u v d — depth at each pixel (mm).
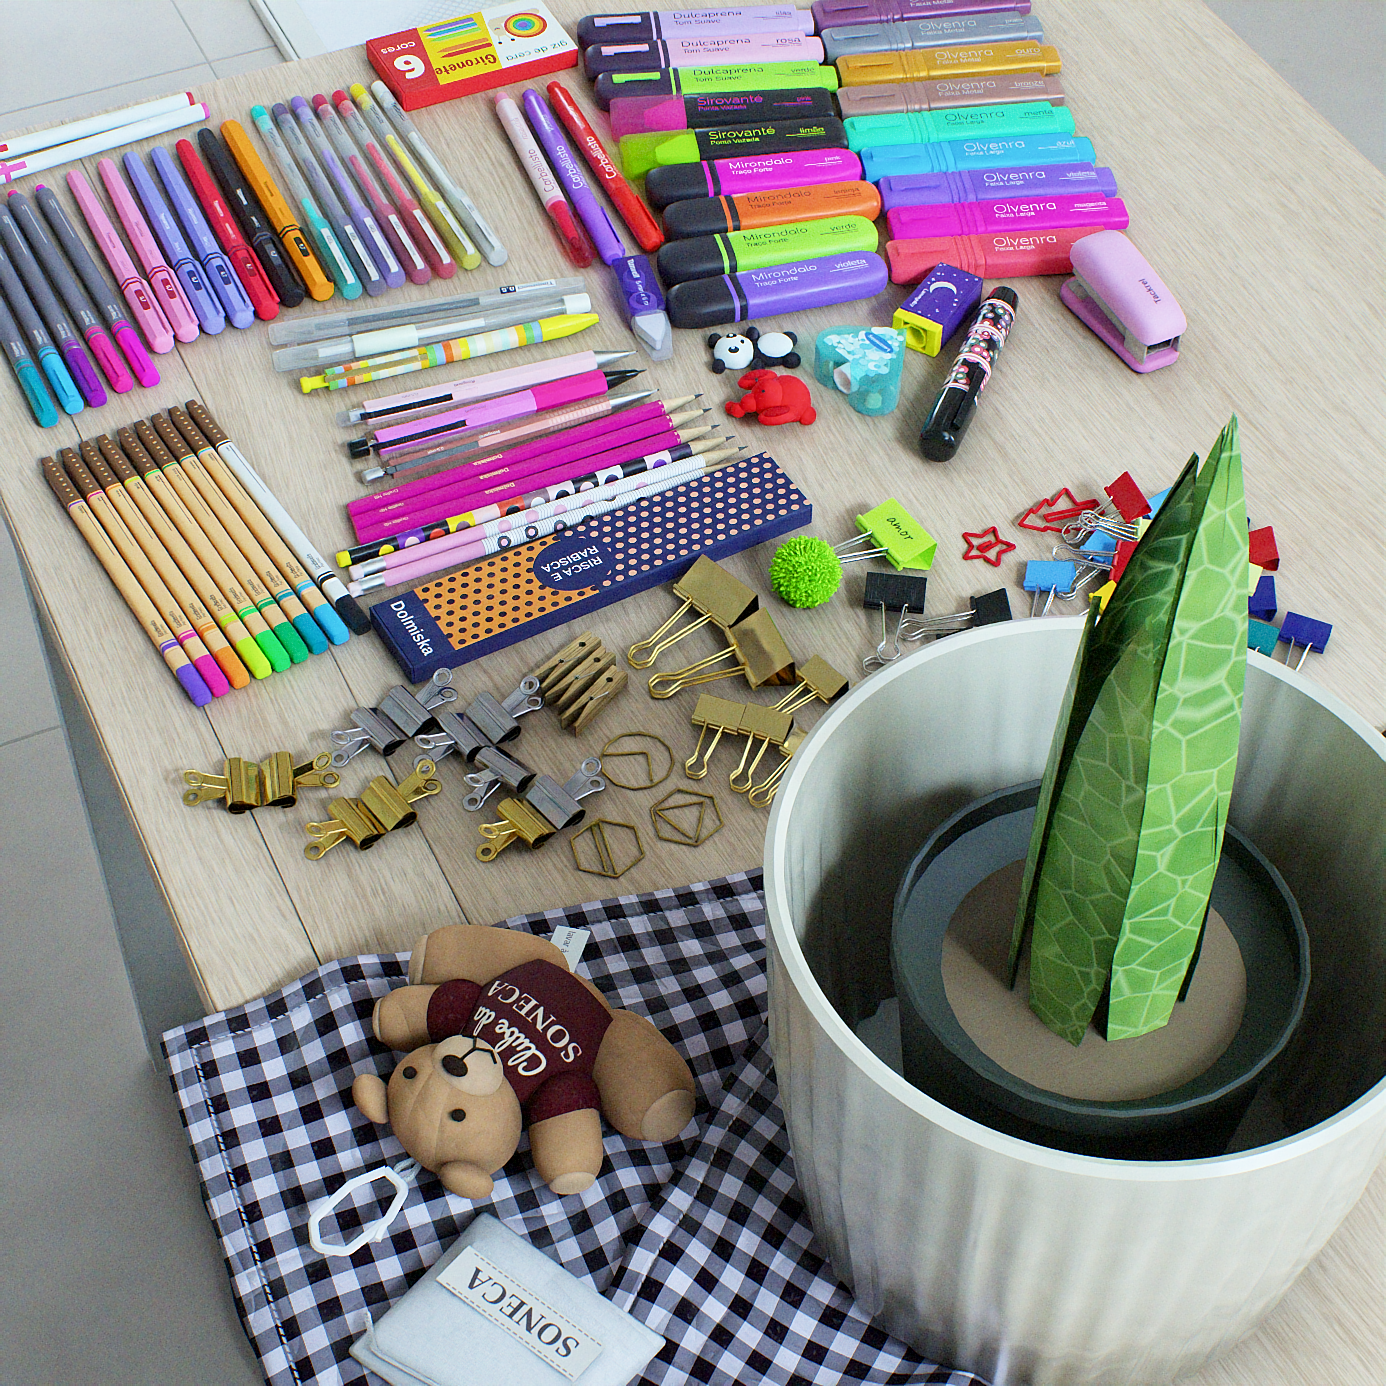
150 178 1250
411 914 965
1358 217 1250
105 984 1850
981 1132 702
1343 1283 867
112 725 1026
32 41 2622
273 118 1294
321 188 1246
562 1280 847
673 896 968
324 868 979
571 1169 861
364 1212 878
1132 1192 700
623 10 1360
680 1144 898
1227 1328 809
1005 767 870
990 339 1161
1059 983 768
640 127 1292
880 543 1080
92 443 1134
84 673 1044
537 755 1018
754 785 1009
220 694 1035
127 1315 1677
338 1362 843
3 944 1873
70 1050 1813
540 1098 870
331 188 1256
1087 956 750
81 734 1524
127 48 2615
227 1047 921
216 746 1019
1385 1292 865
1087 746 699
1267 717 827
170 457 1118
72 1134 1767
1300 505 1116
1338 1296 864
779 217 1224
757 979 935
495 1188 886
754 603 1064
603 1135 896
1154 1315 765
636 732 1025
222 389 1159
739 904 966
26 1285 1691
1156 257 1228
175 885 973
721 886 972
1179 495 651
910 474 1127
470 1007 894
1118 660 716
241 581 1070
